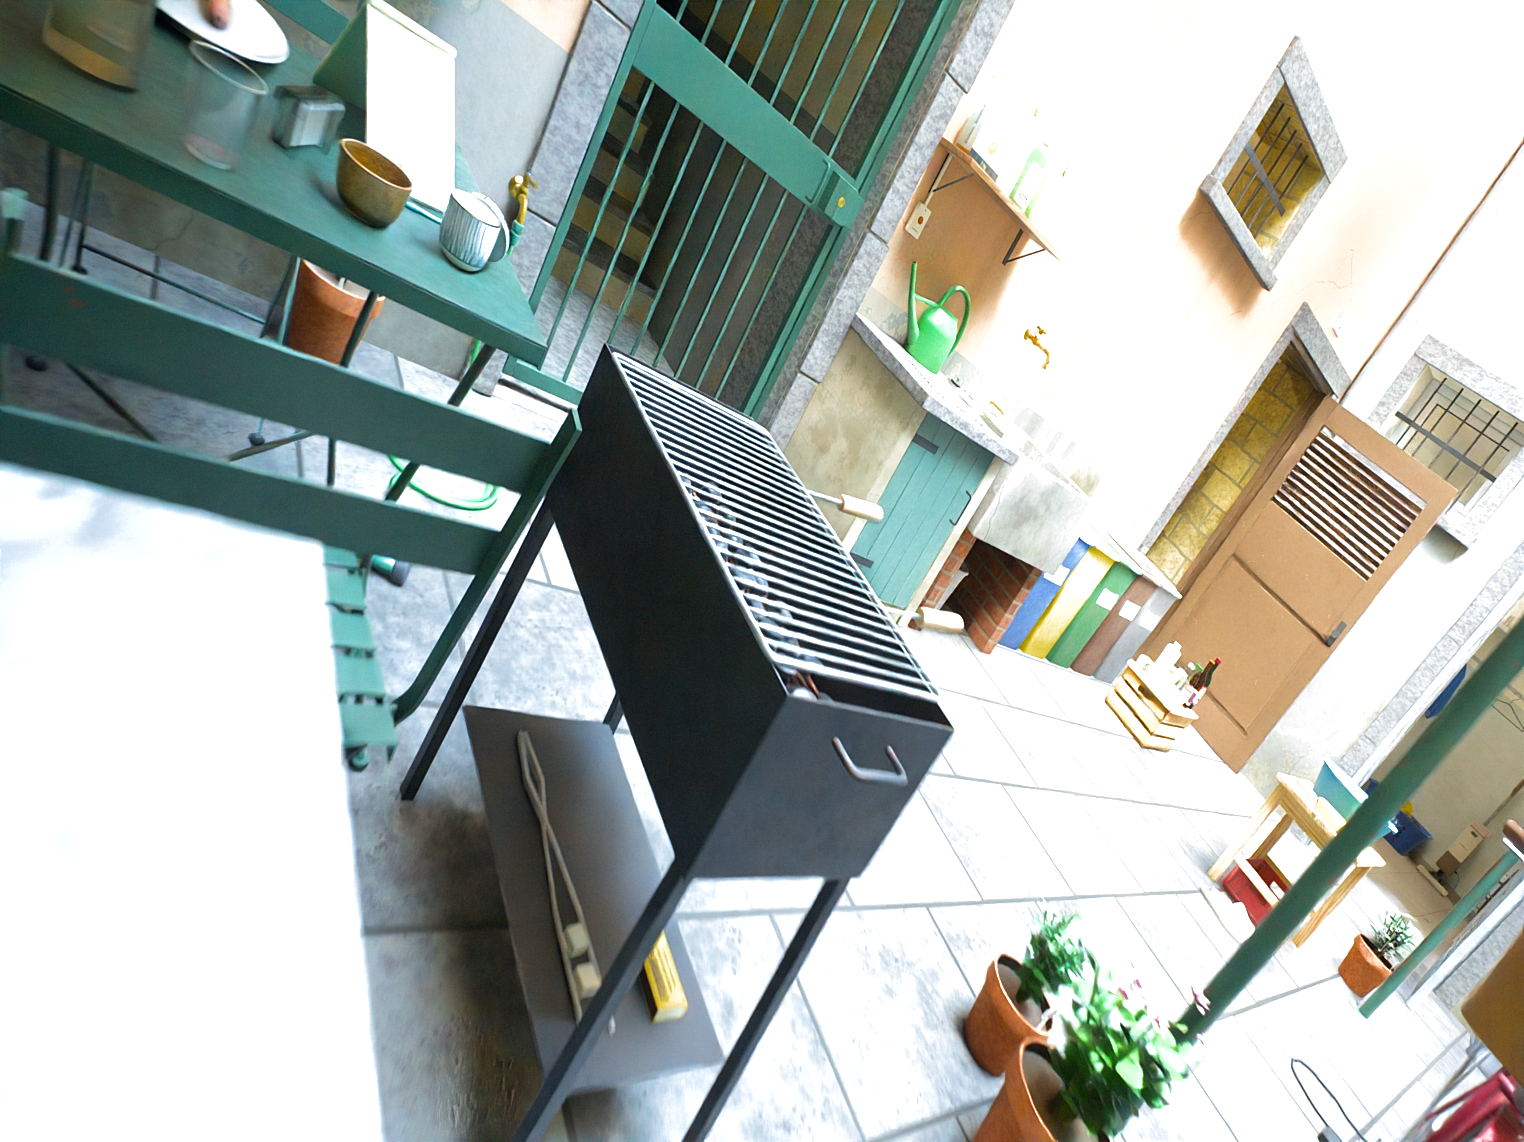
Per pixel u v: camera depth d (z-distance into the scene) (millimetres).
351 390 669
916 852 2486
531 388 3070
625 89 5020
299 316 2225
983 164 3197
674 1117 1402
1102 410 4635
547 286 3992
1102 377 4485
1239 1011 3148
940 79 3079
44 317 542
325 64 1388
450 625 894
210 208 963
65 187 2036
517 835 1323
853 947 1999
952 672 3776
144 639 299
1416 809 8298
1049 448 4567
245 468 676
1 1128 191
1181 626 6313
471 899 1449
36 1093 199
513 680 1907
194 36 1194
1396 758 8478
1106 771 4166
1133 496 5259
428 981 1301
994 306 3817
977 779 3133
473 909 1438
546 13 2359
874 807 1062
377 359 2525
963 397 3600
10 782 241
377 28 1295
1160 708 4831
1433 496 5339
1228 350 4964
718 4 2659
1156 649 6408
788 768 921
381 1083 1160
